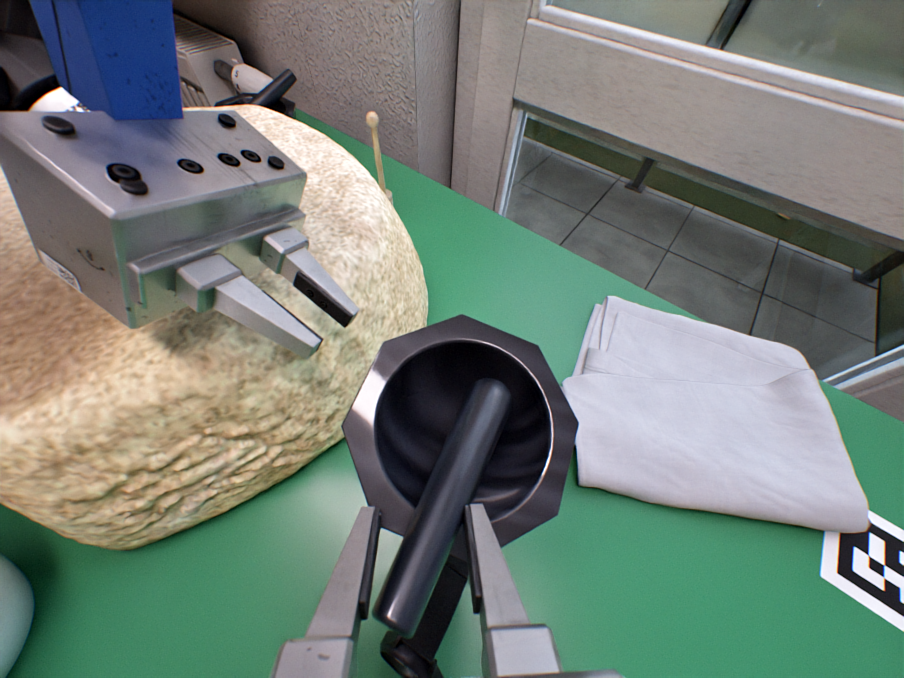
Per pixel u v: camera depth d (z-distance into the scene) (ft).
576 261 1.257
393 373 0.488
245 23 2.088
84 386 0.486
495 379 0.526
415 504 0.440
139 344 0.528
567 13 1.360
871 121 1.063
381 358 0.492
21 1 0.339
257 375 0.584
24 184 0.320
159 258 0.359
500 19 1.479
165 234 0.353
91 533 0.584
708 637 0.675
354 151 1.586
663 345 1.020
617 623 0.678
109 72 0.329
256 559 0.702
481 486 0.509
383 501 0.431
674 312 1.145
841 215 1.239
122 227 0.309
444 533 0.371
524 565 0.722
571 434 0.495
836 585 0.737
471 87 1.818
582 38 1.352
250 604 0.662
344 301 0.489
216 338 0.545
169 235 0.358
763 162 1.270
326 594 0.300
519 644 0.268
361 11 1.570
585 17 1.343
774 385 0.930
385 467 0.449
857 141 1.105
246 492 0.717
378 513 0.382
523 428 0.537
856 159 1.131
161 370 0.511
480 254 1.248
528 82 1.574
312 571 0.696
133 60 0.339
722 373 0.978
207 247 0.398
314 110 2.227
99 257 0.344
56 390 0.480
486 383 0.510
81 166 0.306
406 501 0.435
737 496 0.763
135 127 0.362
